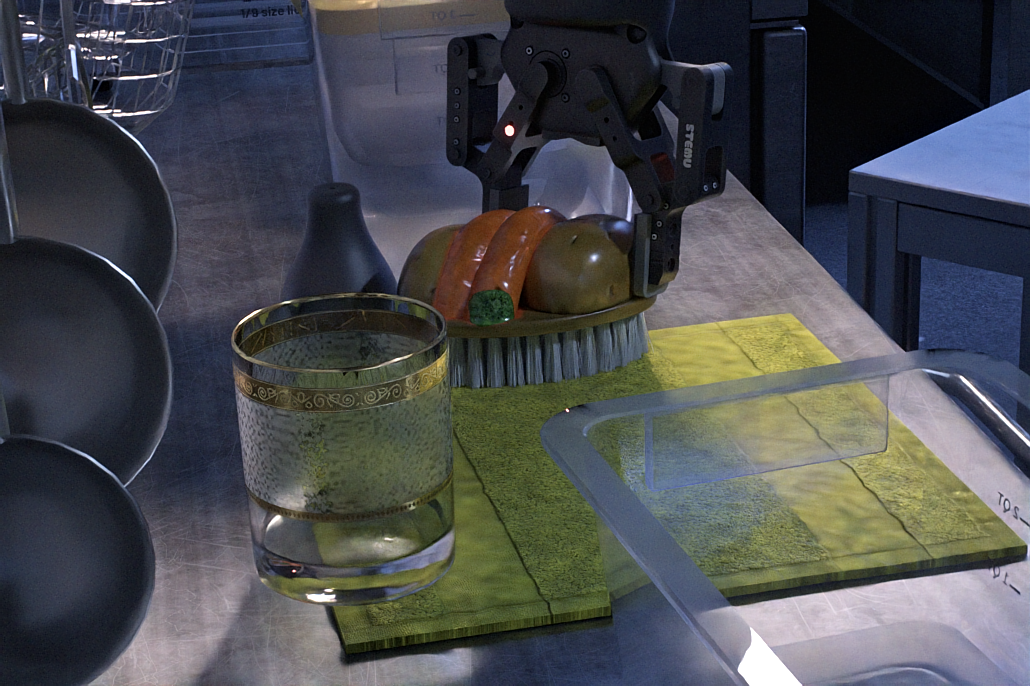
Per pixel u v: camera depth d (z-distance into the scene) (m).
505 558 0.796
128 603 0.477
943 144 1.590
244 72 1.512
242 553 0.817
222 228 1.186
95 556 0.488
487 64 0.981
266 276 1.110
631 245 0.952
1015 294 3.590
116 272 0.563
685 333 1.001
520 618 0.753
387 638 0.743
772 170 2.173
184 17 0.950
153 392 0.583
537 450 0.884
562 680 0.721
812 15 5.063
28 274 0.587
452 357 0.946
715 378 0.949
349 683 0.724
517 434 0.900
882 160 1.558
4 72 0.660
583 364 0.957
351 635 0.746
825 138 4.487
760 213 1.176
